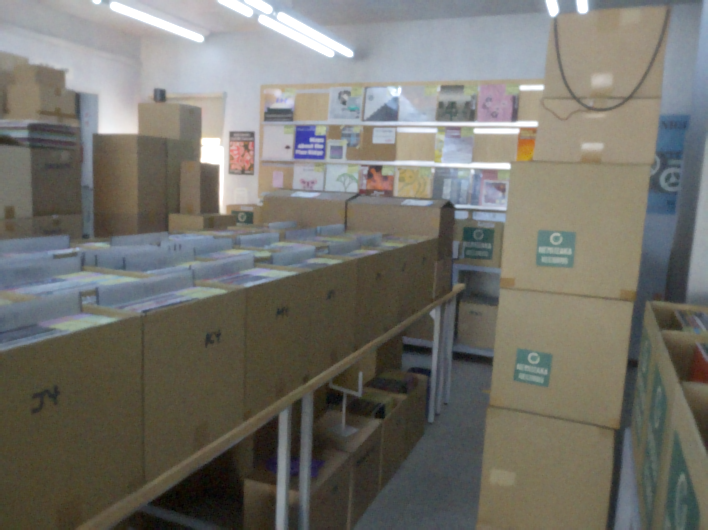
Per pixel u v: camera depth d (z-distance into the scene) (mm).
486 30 4857
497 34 4828
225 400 1372
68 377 951
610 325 1569
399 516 2451
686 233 1927
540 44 4713
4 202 2807
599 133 1546
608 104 1531
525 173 1597
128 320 1063
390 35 5166
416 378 3233
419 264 2745
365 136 5318
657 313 1458
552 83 1579
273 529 2006
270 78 5656
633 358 4716
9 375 854
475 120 4947
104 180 3568
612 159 1542
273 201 3331
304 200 3257
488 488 1744
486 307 4614
